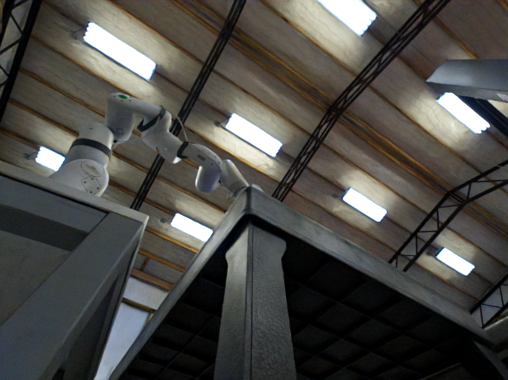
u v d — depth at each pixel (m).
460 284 6.775
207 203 5.195
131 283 5.373
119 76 4.426
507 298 6.478
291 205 5.538
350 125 5.108
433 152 5.232
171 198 5.221
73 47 4.232
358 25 3.850
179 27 4.277
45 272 0.301
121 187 4.991
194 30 4.310
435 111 4.682
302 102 4.869
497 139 4.712
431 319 0.477
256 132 4.786
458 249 6.393
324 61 4.428
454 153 5.034
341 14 3.759
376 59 4.265
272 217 0.387
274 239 0.363
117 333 4.511
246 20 4.202
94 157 0.599
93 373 0.420
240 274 0.288
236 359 0.204
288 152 5.170
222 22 4.176
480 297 6.975
